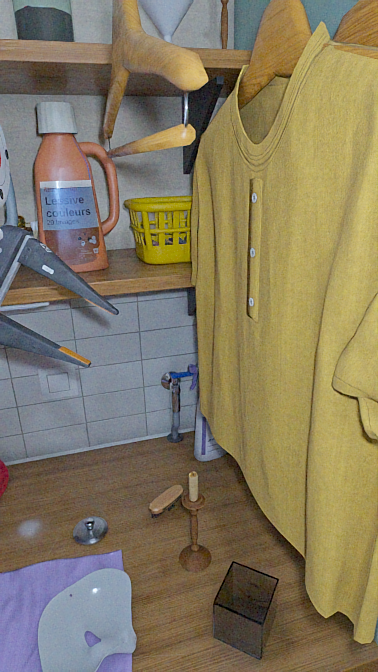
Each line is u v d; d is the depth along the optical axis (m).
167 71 0.220
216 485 0.953
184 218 0.955
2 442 1.015
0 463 0.982
